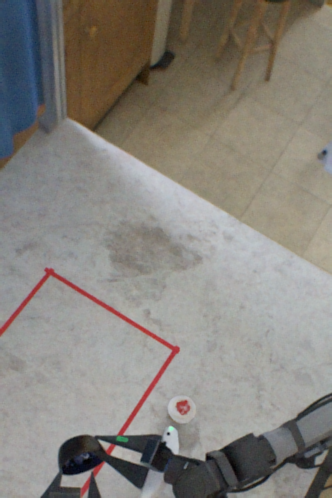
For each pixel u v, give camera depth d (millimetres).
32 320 1370
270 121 2584
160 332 1399
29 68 1374
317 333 1448
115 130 2472
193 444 1327
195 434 1334
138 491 1280
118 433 1313
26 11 1263
